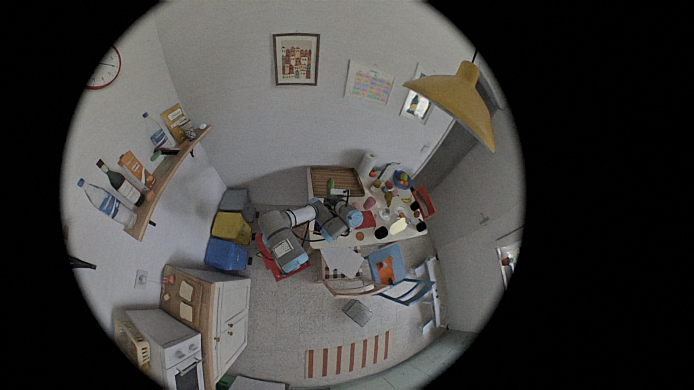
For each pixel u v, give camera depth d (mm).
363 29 229
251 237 1442
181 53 267
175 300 355
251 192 1509
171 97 451
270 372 467
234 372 398
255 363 535
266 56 417
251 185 1389
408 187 896
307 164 1106
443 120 482
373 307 905
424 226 679
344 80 512
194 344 205
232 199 1268
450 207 949
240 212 1282
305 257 286
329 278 827
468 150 578
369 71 427
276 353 647
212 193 1139
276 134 861
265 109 698
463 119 66
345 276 825
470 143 523
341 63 430
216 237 1176
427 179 1521
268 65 463
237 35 287
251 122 773
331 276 835
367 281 699
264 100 646
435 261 934
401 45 224
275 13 205
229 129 806
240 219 1152
